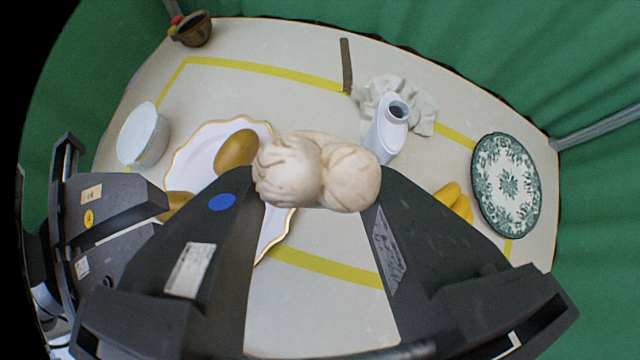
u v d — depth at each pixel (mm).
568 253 408
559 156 600
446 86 452
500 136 433
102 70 170
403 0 310
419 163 407
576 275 348
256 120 344
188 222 52
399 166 399
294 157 57
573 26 166
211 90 357
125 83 293
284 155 56
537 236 444
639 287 140
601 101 270
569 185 450
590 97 282
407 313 53
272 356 312
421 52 449
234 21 389
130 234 52
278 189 57
